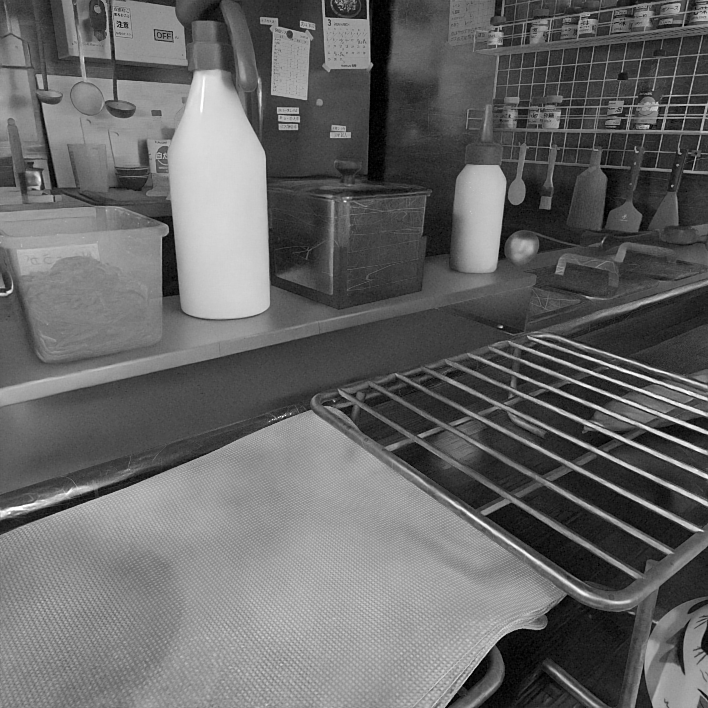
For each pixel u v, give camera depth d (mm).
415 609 209
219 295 429
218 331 415
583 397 488
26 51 1921
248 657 192
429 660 189
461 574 231
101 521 240
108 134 2083
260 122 2142
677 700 211
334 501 275
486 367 557
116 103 1909
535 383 340
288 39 2161
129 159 2122
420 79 2292
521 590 235
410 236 498
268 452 296
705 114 1525
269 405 452
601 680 234
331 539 247
